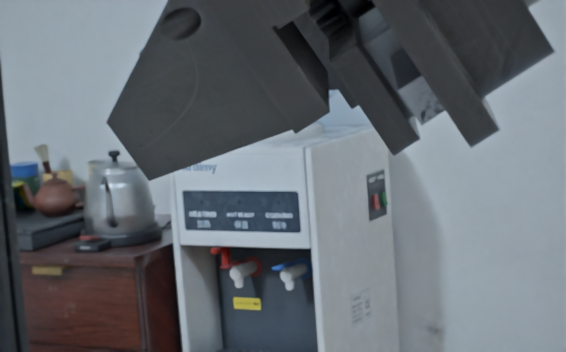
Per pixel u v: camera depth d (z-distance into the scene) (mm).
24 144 3360
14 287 1318
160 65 292
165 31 287
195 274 2801
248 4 272
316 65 299
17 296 1319
